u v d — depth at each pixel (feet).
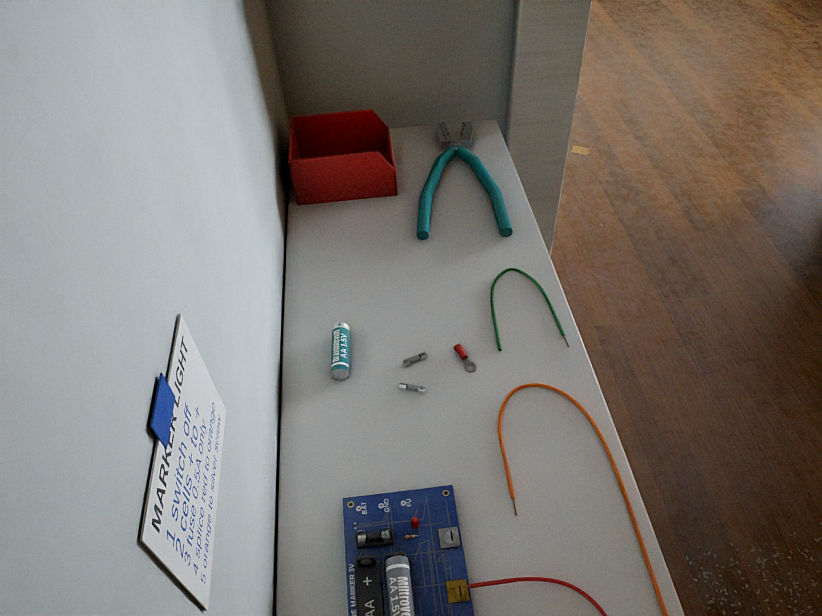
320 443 1.498
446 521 1.330
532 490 1.396
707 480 4.687
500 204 2.025
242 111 1.519
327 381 1.622
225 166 1.274
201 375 0.936
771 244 6.428
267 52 2.065
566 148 2.661
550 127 2.575
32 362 0.495
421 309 1.780
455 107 2.524
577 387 1.580
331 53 2.299
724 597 4.105
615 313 5.863
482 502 1.382
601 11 10.490
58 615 0.485
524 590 1.250
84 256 0.607
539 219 2.941
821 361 5.390
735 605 4.066
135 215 0.754
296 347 1.702
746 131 7.874
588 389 1.574
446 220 2.041
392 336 1.716
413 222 2.040
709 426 5.003
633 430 5.010
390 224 2.037
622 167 7.420
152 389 0.749
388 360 1.661
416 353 1.673
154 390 0.755
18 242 0.492
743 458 4.796
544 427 1.505
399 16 2.226
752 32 9.830
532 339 1.691
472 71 2.416
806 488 4.600
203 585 0.828
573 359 1.640
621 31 9.939
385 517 1.341
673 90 8.618
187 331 0.892
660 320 5.784
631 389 5.279
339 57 2.314
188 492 0.816
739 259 6.293
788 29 9.890
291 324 1.760
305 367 1.655
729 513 4.502
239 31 1.583
